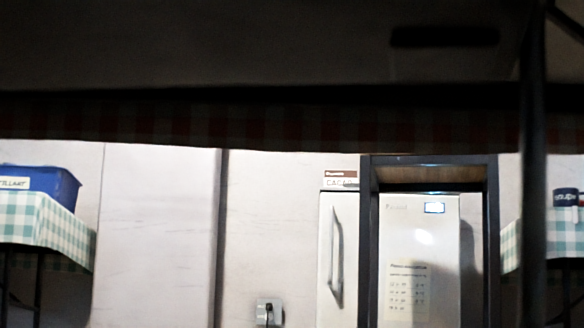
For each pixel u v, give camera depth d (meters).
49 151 3.513
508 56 0.479
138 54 0.497
